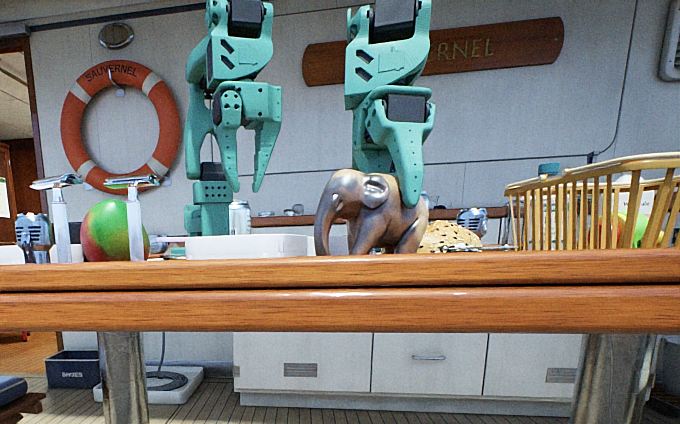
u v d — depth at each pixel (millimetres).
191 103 596
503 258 285
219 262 320
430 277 295
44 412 2235
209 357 2721
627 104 2058
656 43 1988
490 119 2166
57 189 383
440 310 296
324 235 351
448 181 2266
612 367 597
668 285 274
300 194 2411
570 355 1841
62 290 350
